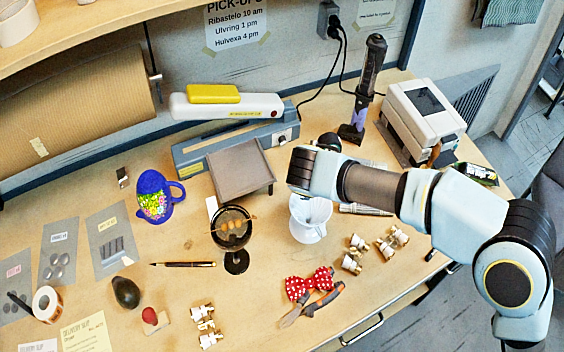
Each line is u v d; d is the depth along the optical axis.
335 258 0.835
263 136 0.980
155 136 1.032
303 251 0.844
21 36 0.464
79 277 0.761
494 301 0.317
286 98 1.180
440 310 1.646
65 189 0.915
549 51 1.771
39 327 0.669
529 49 1.862
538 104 2.848
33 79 0.710
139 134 1.016
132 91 0.646
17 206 0.865
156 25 0.804
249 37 0.964
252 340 0.711
